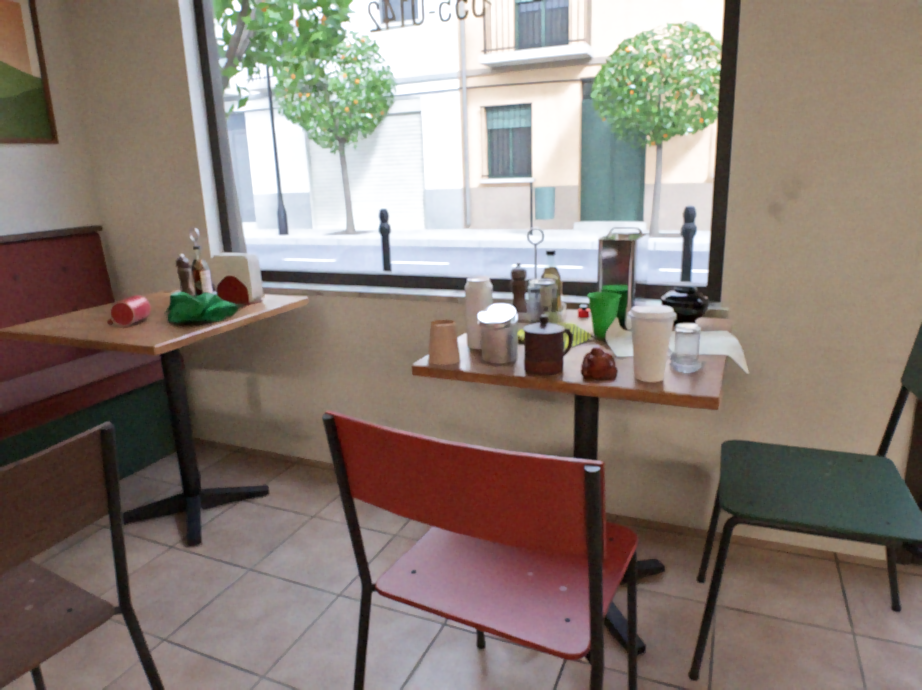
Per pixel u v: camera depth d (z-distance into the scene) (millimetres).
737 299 1845
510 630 1006
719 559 1367
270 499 2367
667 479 2073
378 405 2474
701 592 1761
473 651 1577
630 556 1189
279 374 2643
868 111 1599
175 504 2266
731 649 1545
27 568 1207
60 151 2648
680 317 1647
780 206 1738
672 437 2030
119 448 2539
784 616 1650
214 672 1533
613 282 1628
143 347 1696
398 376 2401
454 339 1430
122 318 1914
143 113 2584
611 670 1500
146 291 2843
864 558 1873
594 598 884
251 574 1917
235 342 2698
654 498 2108
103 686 1494
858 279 1705
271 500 2359
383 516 2223
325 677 1509
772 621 1634
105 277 2802
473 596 1092
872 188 1638
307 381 2590
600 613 896
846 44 1581
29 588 1145
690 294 1640
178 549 2062
